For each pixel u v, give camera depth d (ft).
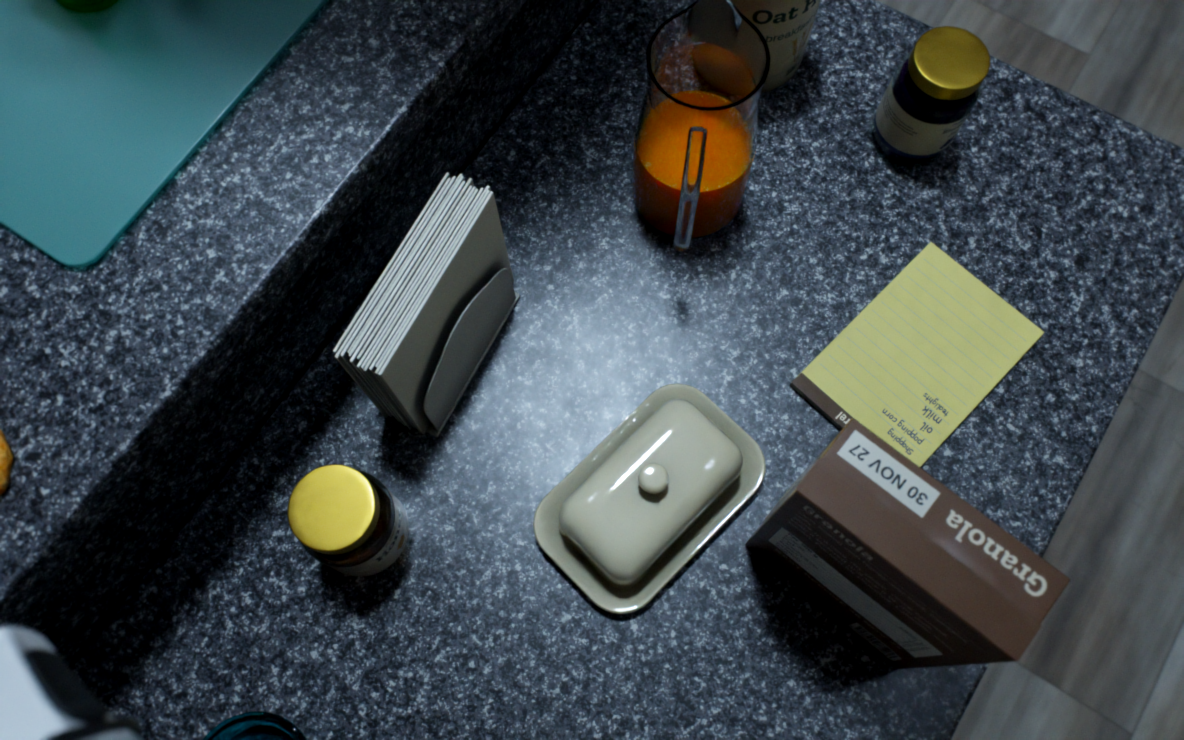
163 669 2.439
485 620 2.454
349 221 2.475
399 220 2.720
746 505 2.532
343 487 2.197
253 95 2.234
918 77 2.535
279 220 2.122
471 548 2.516
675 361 2.671
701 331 2.699
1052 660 5.195
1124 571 5.339
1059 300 2.696
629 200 2.844
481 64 2.643
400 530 2.380
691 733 2.350
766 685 2.381
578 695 2.387
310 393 2.673
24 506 1.924
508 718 2.374
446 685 2.405
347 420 2.644
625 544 2.307
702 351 2.679
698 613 2.444
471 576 2.492
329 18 2.300
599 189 2.859
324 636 2.453
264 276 2.080
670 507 2.334
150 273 2.089
